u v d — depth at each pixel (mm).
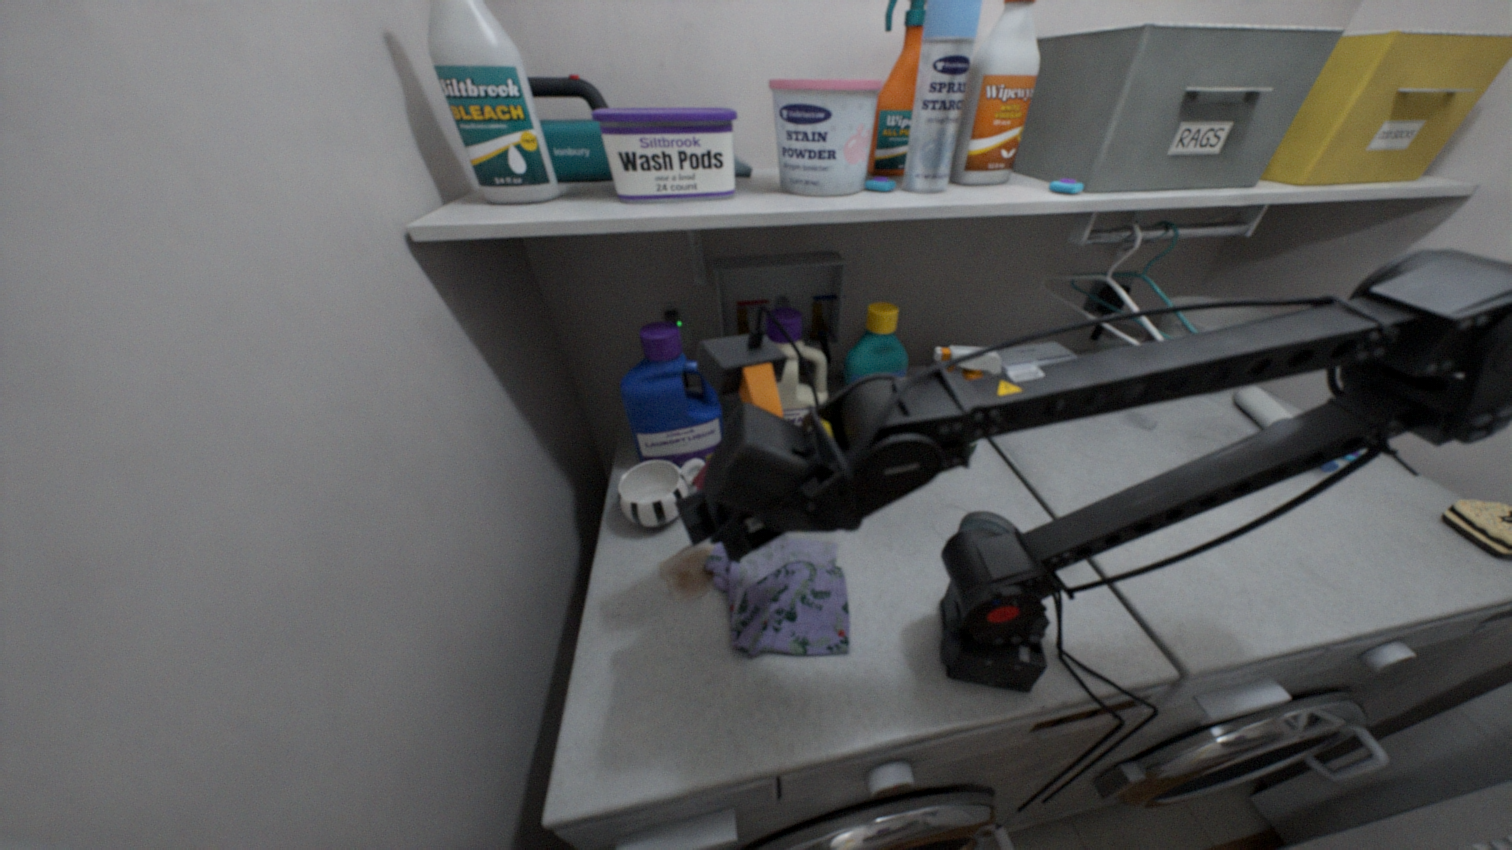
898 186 699
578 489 983
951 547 468
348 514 397
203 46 321
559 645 799
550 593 786
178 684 268
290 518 346
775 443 309
